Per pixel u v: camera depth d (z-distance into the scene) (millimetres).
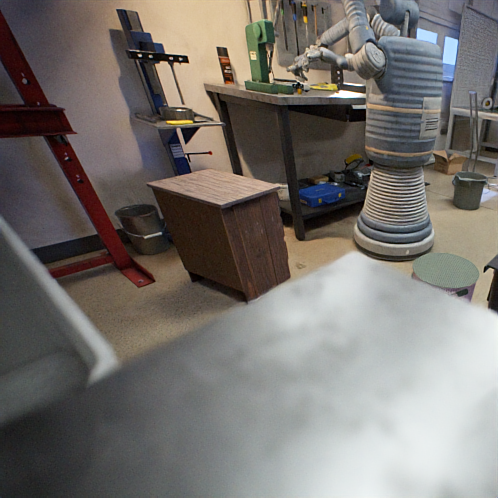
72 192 1713
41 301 541
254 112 2326
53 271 1528
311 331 214
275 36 1706
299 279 265
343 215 2679
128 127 1796
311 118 2732
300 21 2341
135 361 181
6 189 1525
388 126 1668
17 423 147
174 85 1890
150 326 1414
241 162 2390
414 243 2075
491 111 4144
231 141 2193
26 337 553
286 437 152
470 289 1358
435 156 4159
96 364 309
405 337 218
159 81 1704
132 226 1779
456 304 255
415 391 181
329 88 2428
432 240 2210
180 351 190
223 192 1381
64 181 1673
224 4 1935
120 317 1445
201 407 161
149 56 1503
